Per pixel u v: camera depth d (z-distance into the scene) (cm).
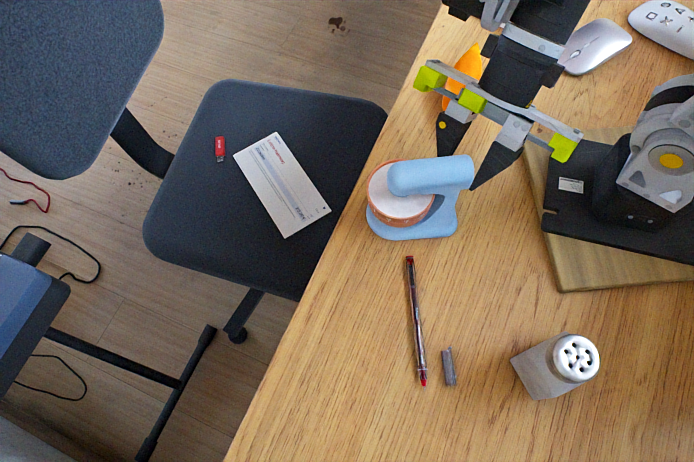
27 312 48.6
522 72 40.0
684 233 49.0
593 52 59.4
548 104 59.0
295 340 48.7
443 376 46.5
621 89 59.4
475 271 50.7
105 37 69.8
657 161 40.0
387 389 46.3
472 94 42.6
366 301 50.0
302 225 83.3
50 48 61.4
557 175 52.5
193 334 123.8
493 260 51.1
